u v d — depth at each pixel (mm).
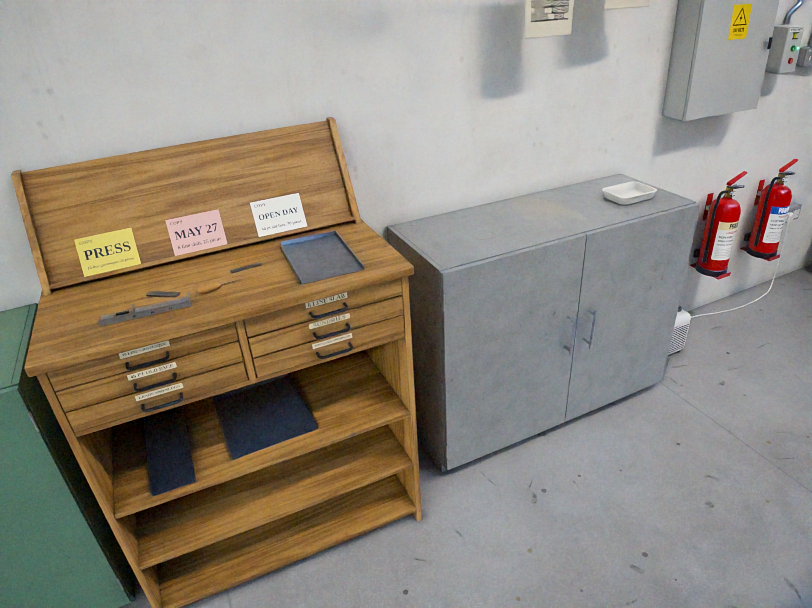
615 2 1843
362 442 1939
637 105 2286
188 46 1512
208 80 1572
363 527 1895
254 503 1730
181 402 1380
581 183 2315
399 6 1708
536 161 2190
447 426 2003
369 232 1681
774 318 2975
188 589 1717
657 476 2105
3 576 1462
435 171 2018
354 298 1461
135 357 1273
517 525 1957
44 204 1458
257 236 1654
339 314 1462
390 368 1804
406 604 1726
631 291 2119
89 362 1231
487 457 2242
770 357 2686
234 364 1395
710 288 3089
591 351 2172
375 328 1532
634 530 1907
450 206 2111
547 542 1890
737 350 2751
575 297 1996
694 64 2158
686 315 2655
